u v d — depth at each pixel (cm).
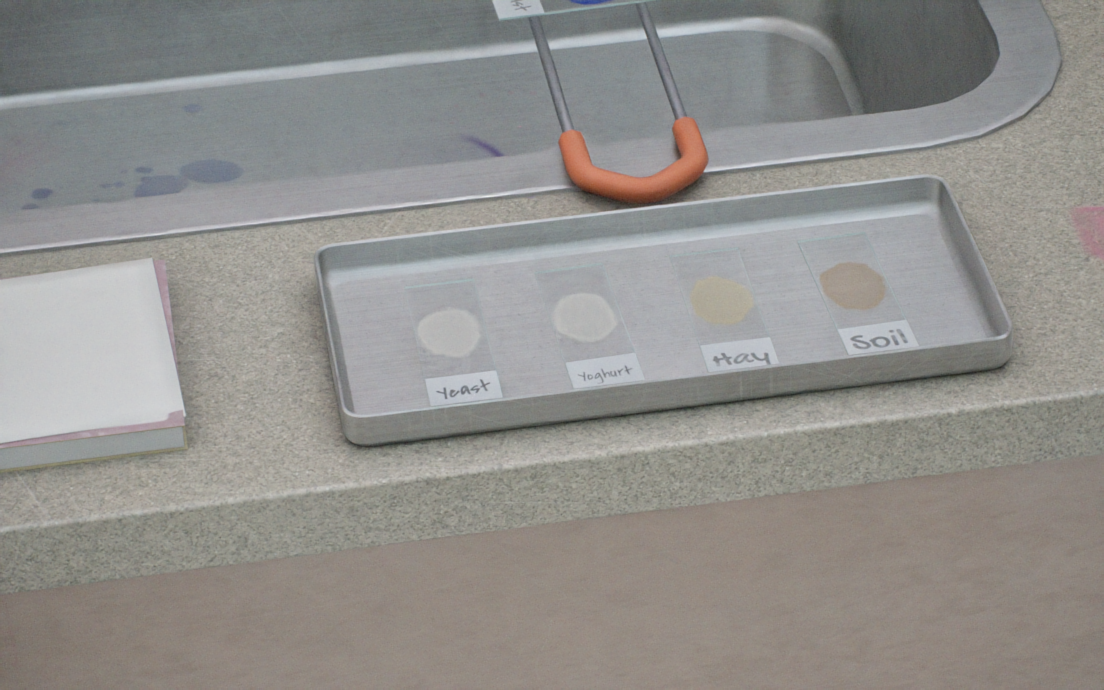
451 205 126.9
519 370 118.3
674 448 115.1
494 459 114.6
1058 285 121.8
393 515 114.8
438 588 123.4
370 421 114.3
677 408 116.6
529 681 127.1
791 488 117.1
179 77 161.3
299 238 125.4
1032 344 119.1
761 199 124.3
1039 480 125.1
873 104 156.4
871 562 126.3
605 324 120.4
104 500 113.4
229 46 160.9
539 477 114.9
